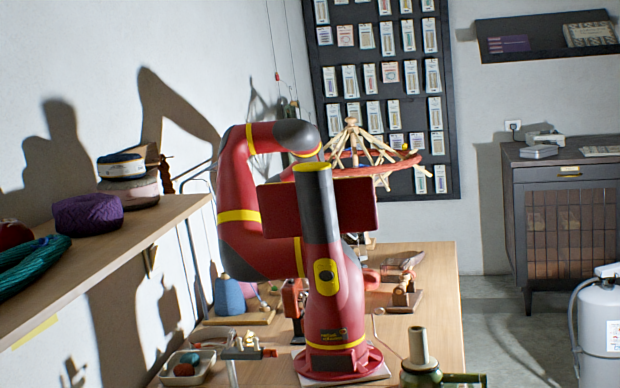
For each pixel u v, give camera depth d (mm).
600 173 3286
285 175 2169
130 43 1727
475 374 1493
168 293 1847
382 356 1679
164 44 1940
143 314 1692
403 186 4154
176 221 1256
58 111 1384
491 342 3355
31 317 813
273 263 1624
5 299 885
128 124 1685
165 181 1754
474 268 4286
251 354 1439
